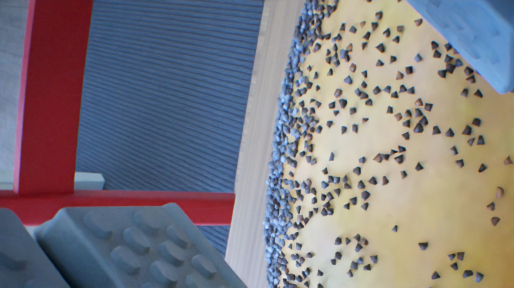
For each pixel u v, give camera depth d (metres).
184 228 0.074
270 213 0.101
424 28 0.076
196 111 1.489
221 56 1.409
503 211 0.079
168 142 1.588
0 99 2.534
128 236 0.062
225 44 1.395
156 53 1.605
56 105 0.528
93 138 1.889
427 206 0.081
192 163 1.516
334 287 0.090
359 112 0.083
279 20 0.159
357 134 0.084
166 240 0.068
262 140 0.168
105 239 0.059
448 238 0.081
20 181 0.527
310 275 0.093
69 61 0.522
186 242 0.070
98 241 0.058
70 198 0.552
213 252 0.074
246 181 0.174
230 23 1.374
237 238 0.178
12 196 0.524
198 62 1.474
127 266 0.057
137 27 1.664
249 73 1.342
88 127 1.911
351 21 0.084
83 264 0.057
